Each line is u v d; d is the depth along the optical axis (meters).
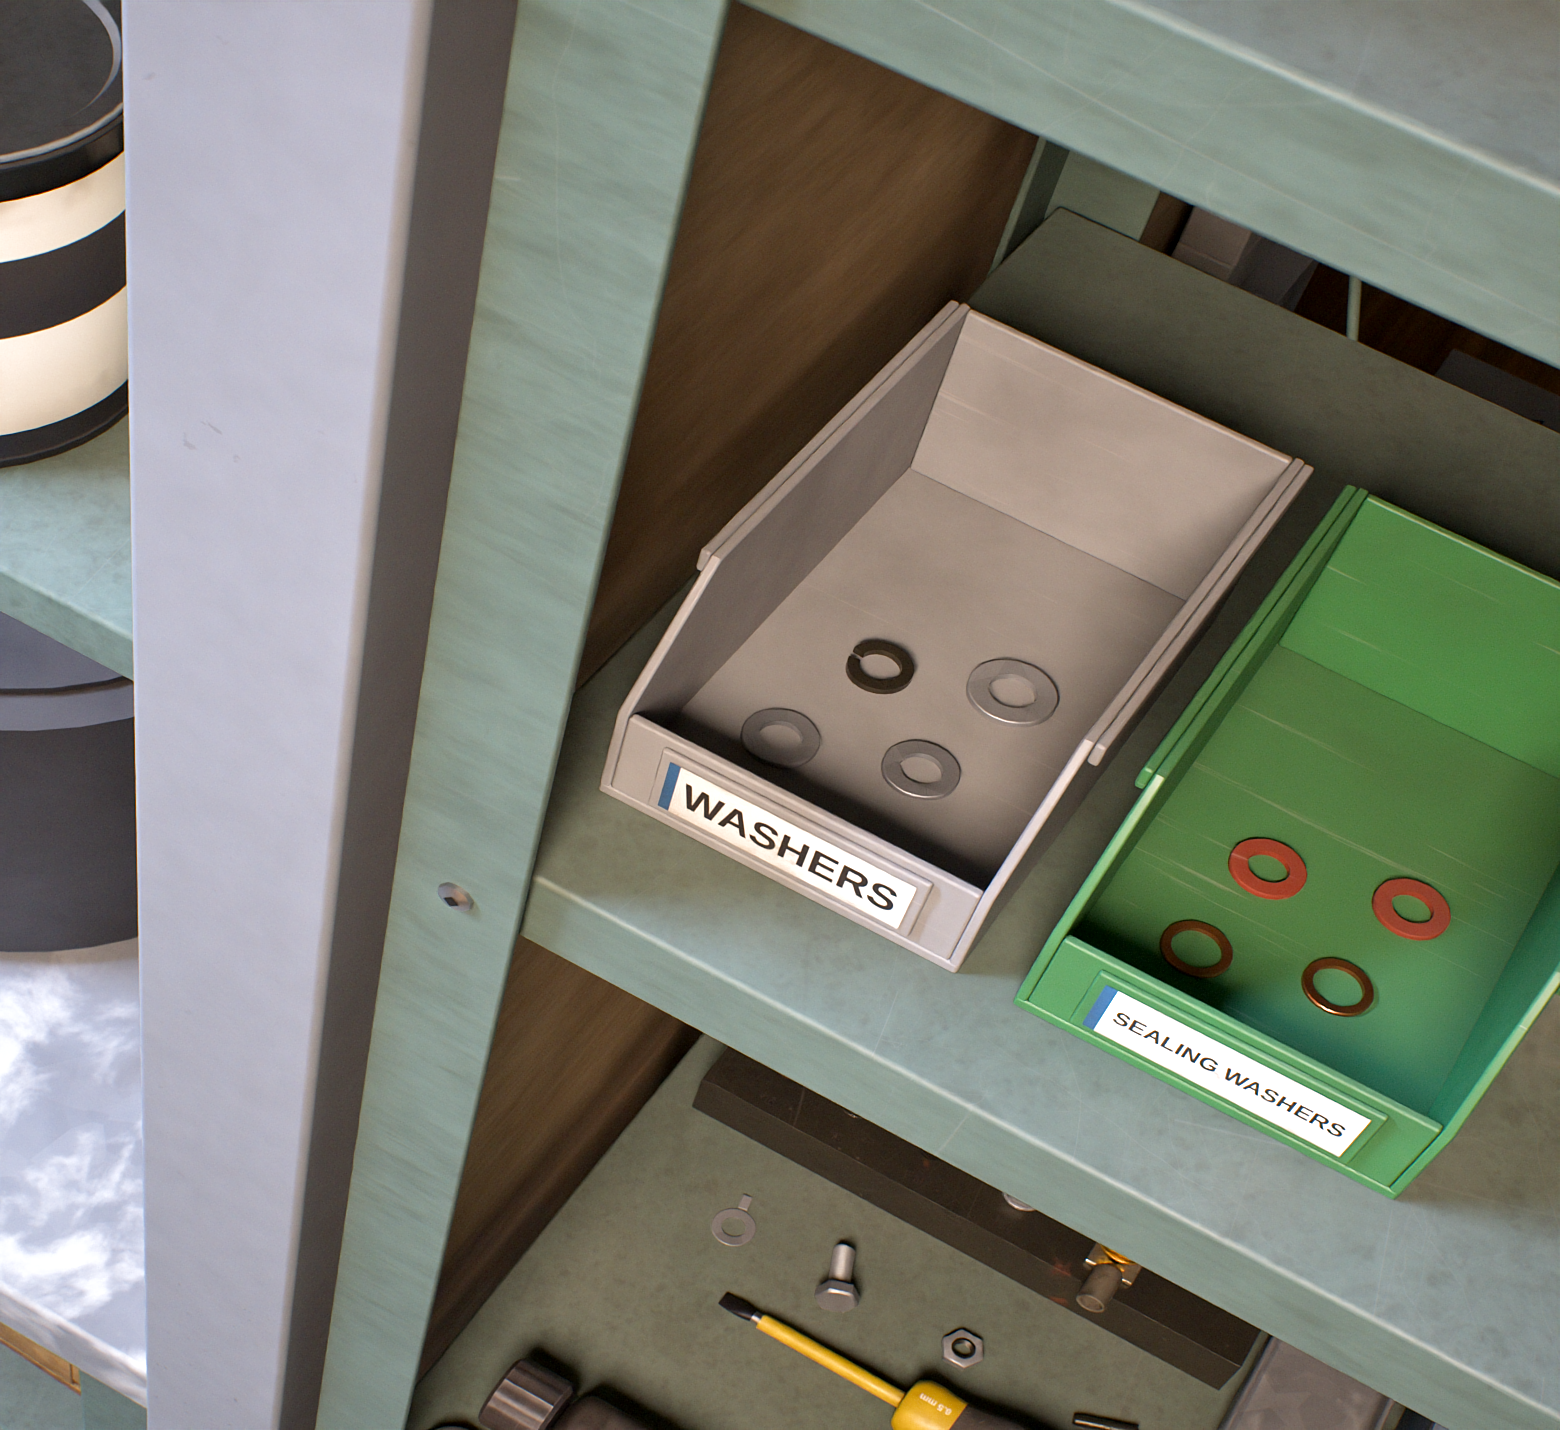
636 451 0.636
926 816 0.623
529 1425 1.006
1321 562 0.627
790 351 0.709
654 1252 1.098
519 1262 1.083
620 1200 1.112
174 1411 0.970
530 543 0.492
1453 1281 0.565
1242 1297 0.574
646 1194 1.116
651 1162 1.127
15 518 0.690
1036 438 0.674
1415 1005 0.611
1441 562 0.637
